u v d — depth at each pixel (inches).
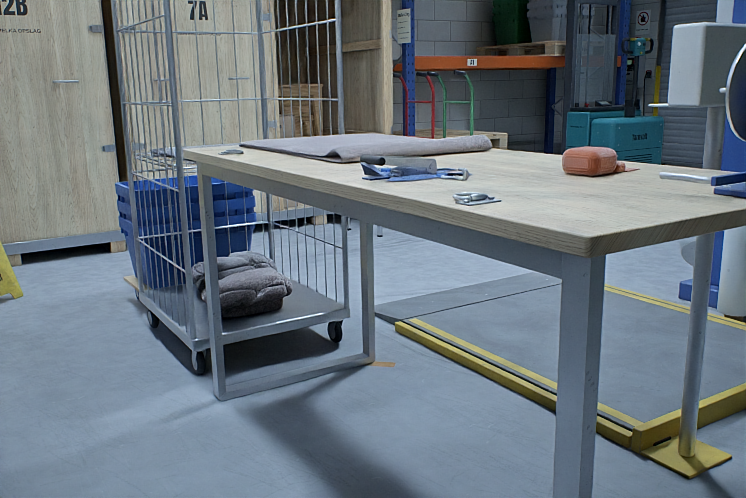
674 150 327.63
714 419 88.32
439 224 48.30
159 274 133.76
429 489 75.41
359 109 241.94
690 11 313.54
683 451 79.87
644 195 47.30
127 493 75.96
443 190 51.48
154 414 94.21
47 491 76.69
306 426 89.93
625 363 102.94
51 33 170.40
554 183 53.67
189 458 82.83
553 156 72.40
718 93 68.86
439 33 301.98
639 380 97.06
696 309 76.00
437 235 48.68
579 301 38.39
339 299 142.62
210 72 192.17
